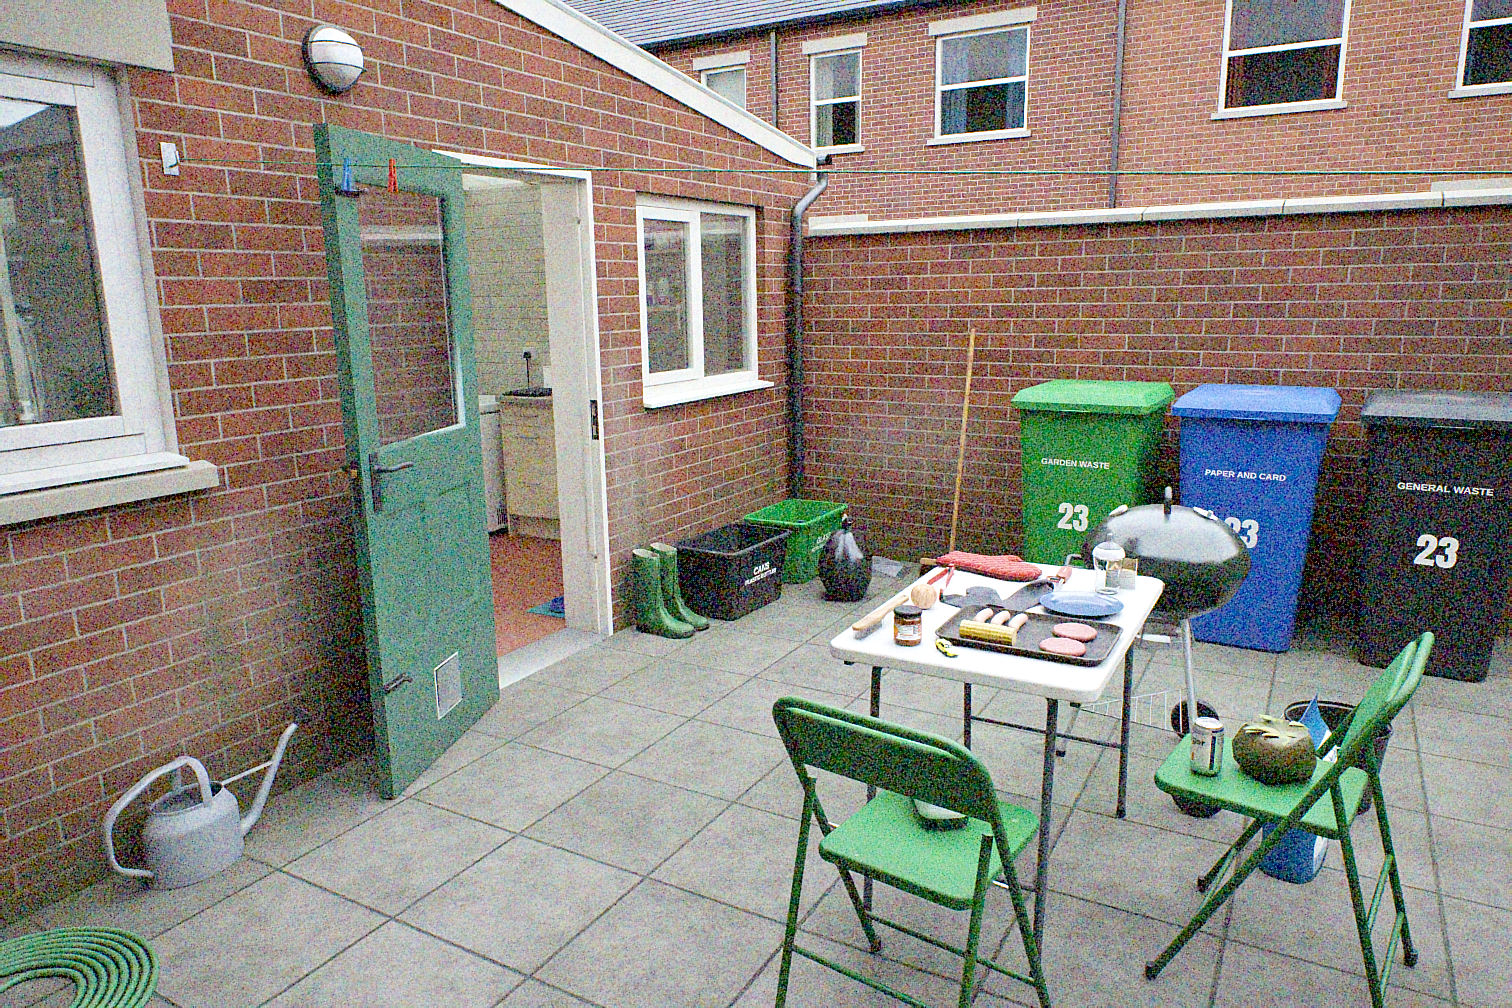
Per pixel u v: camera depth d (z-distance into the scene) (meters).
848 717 1.755
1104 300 4.881
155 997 2.235
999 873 1.892
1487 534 3.698
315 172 3.045
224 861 2.727
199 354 2.787
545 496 6.200
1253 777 2.207
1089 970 2.270
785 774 3.211
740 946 2.374
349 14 3.097
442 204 3.345
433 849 2.812
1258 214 4.460
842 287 5.555
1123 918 2.454
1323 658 4.115
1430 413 3.693
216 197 2.788
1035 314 5.058
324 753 3.262
